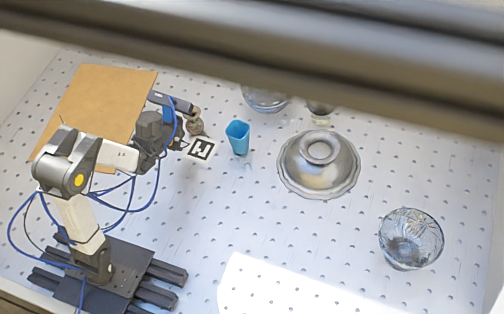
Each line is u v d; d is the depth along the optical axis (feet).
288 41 0.444
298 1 0.477
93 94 5.101
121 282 3.740
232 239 4.061
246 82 0.520
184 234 4.124
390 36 0.426
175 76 5.167
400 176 4.262
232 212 4.202
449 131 0.466
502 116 0.442
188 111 3.870
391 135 4.512
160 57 0.540
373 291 3.723
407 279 3.753
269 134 4.637
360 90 0.473
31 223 4.310
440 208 4.061
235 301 3.769
